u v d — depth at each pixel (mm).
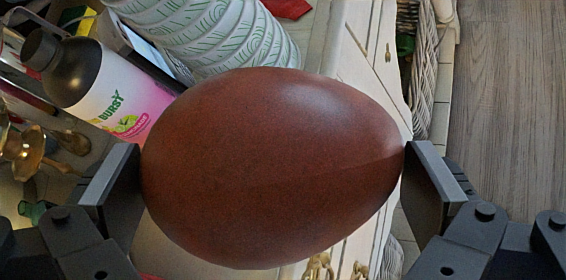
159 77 411
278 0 463
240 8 348
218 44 348
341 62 501
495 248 90
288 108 120
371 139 126
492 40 1257
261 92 122
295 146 117
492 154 1165
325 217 122
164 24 319
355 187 123
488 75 1233
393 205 728
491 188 1140
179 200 120
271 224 118
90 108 309
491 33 1264
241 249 122
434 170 123
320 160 118
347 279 565
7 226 96
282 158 115
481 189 1151
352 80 533
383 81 644
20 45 414
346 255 555
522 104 1165
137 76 335
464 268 78
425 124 1124
